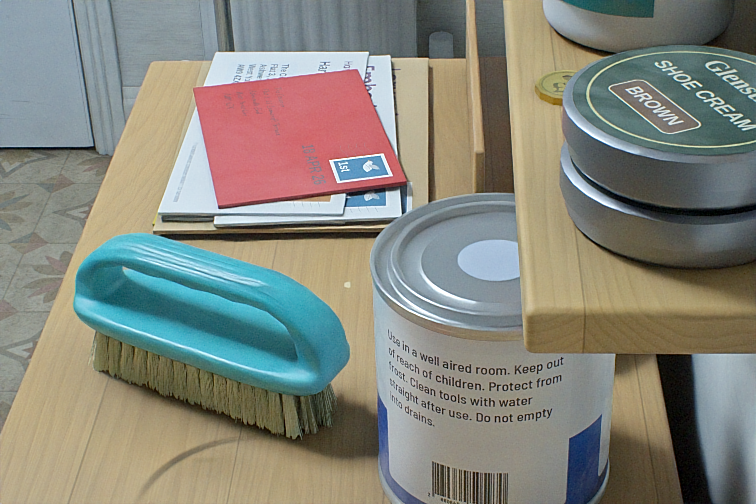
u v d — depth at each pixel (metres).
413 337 0.606
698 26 0.538
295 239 0.867
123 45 2.622
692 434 0.786
